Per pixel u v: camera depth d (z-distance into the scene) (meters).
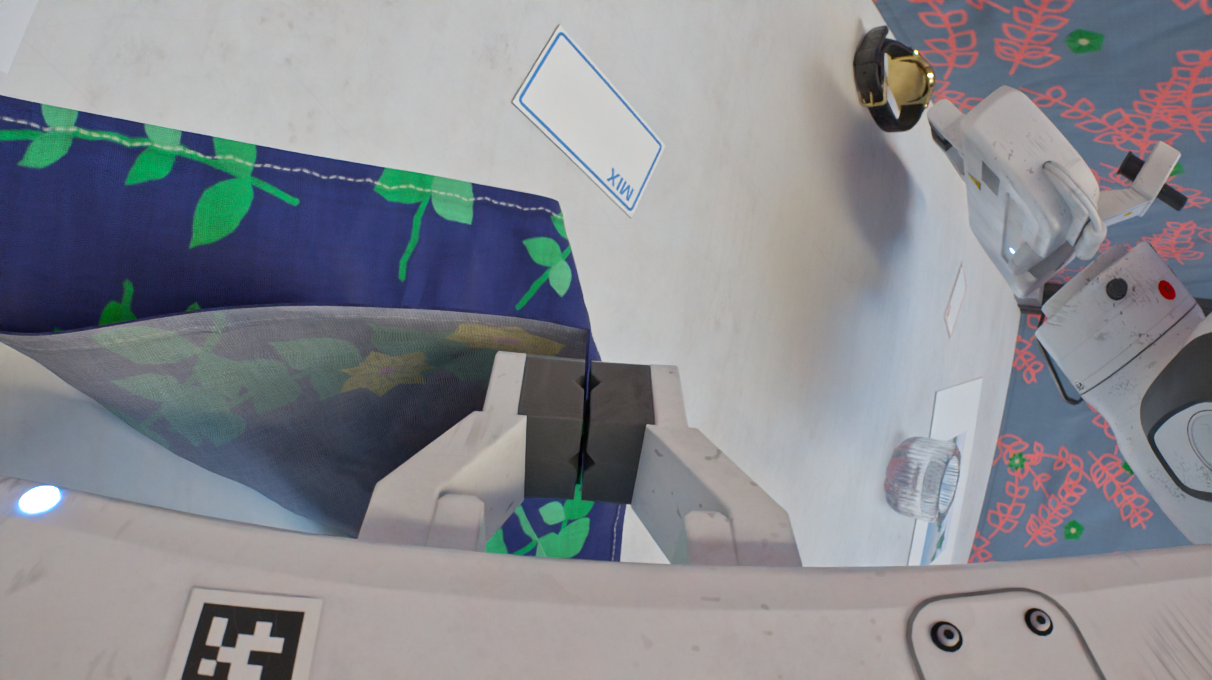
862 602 0.061
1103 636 0.058
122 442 0.139
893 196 0.466
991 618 0.060
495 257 0.216
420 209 0.195
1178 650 0.056
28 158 0.114
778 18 0.328
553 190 0.234
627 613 0.057
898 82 0.423
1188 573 0.066
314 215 0.171
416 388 0.159
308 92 0.165
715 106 0.297
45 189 0.118
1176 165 0.456
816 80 0.364
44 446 0.124
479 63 0.204
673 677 0.052
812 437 0.411
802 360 0.387
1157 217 0.552
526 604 0.056
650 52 0.261
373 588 0.055
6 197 0.112
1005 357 0.841
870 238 0.441
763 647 0.056
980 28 0.400
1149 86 0.381
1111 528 0.737
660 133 0.272
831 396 0.424
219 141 0.148
